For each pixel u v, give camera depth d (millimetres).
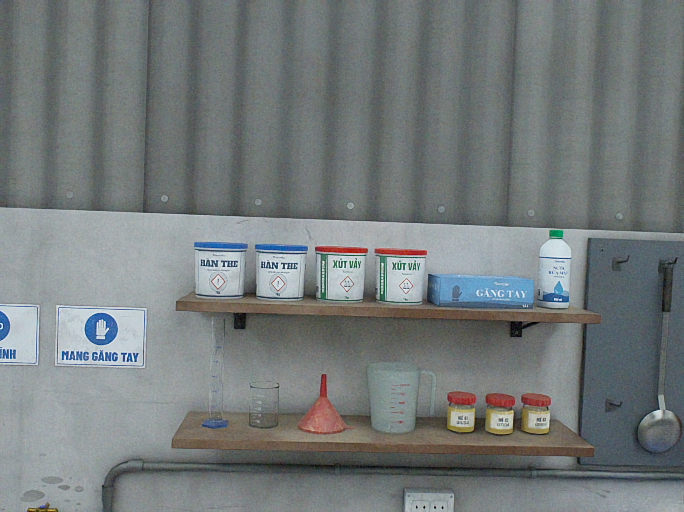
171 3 1715
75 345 1657
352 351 1695
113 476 1650
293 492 1700
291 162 1764
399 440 1505
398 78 1752
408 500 1680
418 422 1653
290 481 1698
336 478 1704
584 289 1721
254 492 1694
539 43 1768
